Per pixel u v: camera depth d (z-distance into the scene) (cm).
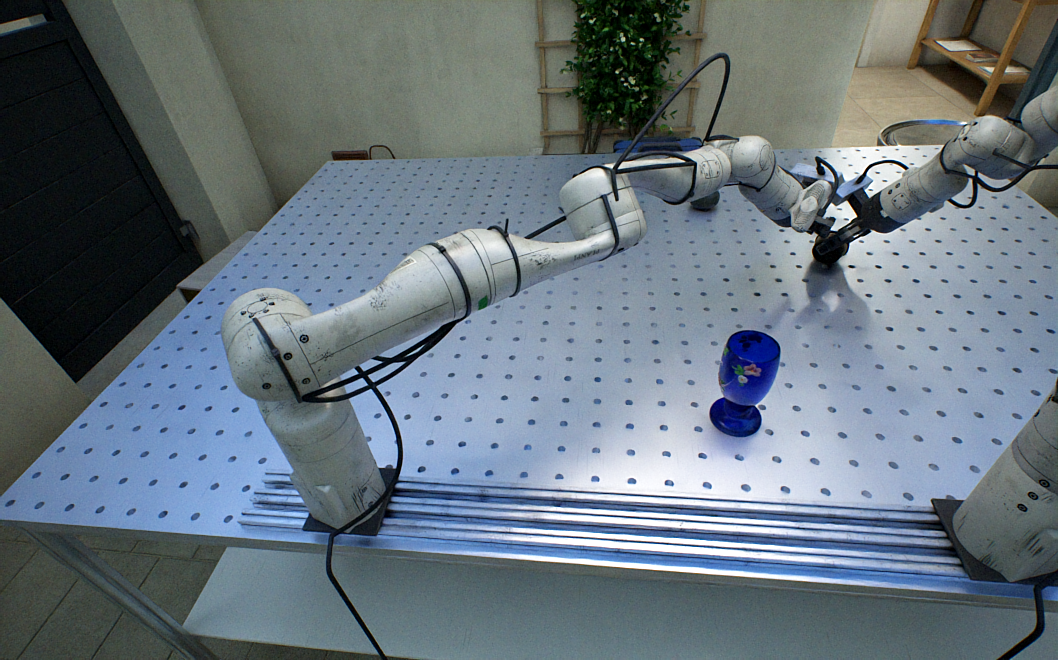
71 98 205.5
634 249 122.3
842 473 74.6
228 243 268.1
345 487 66.1
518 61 252.0
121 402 96.2
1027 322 94.7
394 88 267.4
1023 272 105.5
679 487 74.8
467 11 241.3
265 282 123.2
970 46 399.3
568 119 266.4
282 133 290.5
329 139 289.3
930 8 410.7
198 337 109.2
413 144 285.1
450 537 69.6
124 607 101.7
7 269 185.3
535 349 98.8
